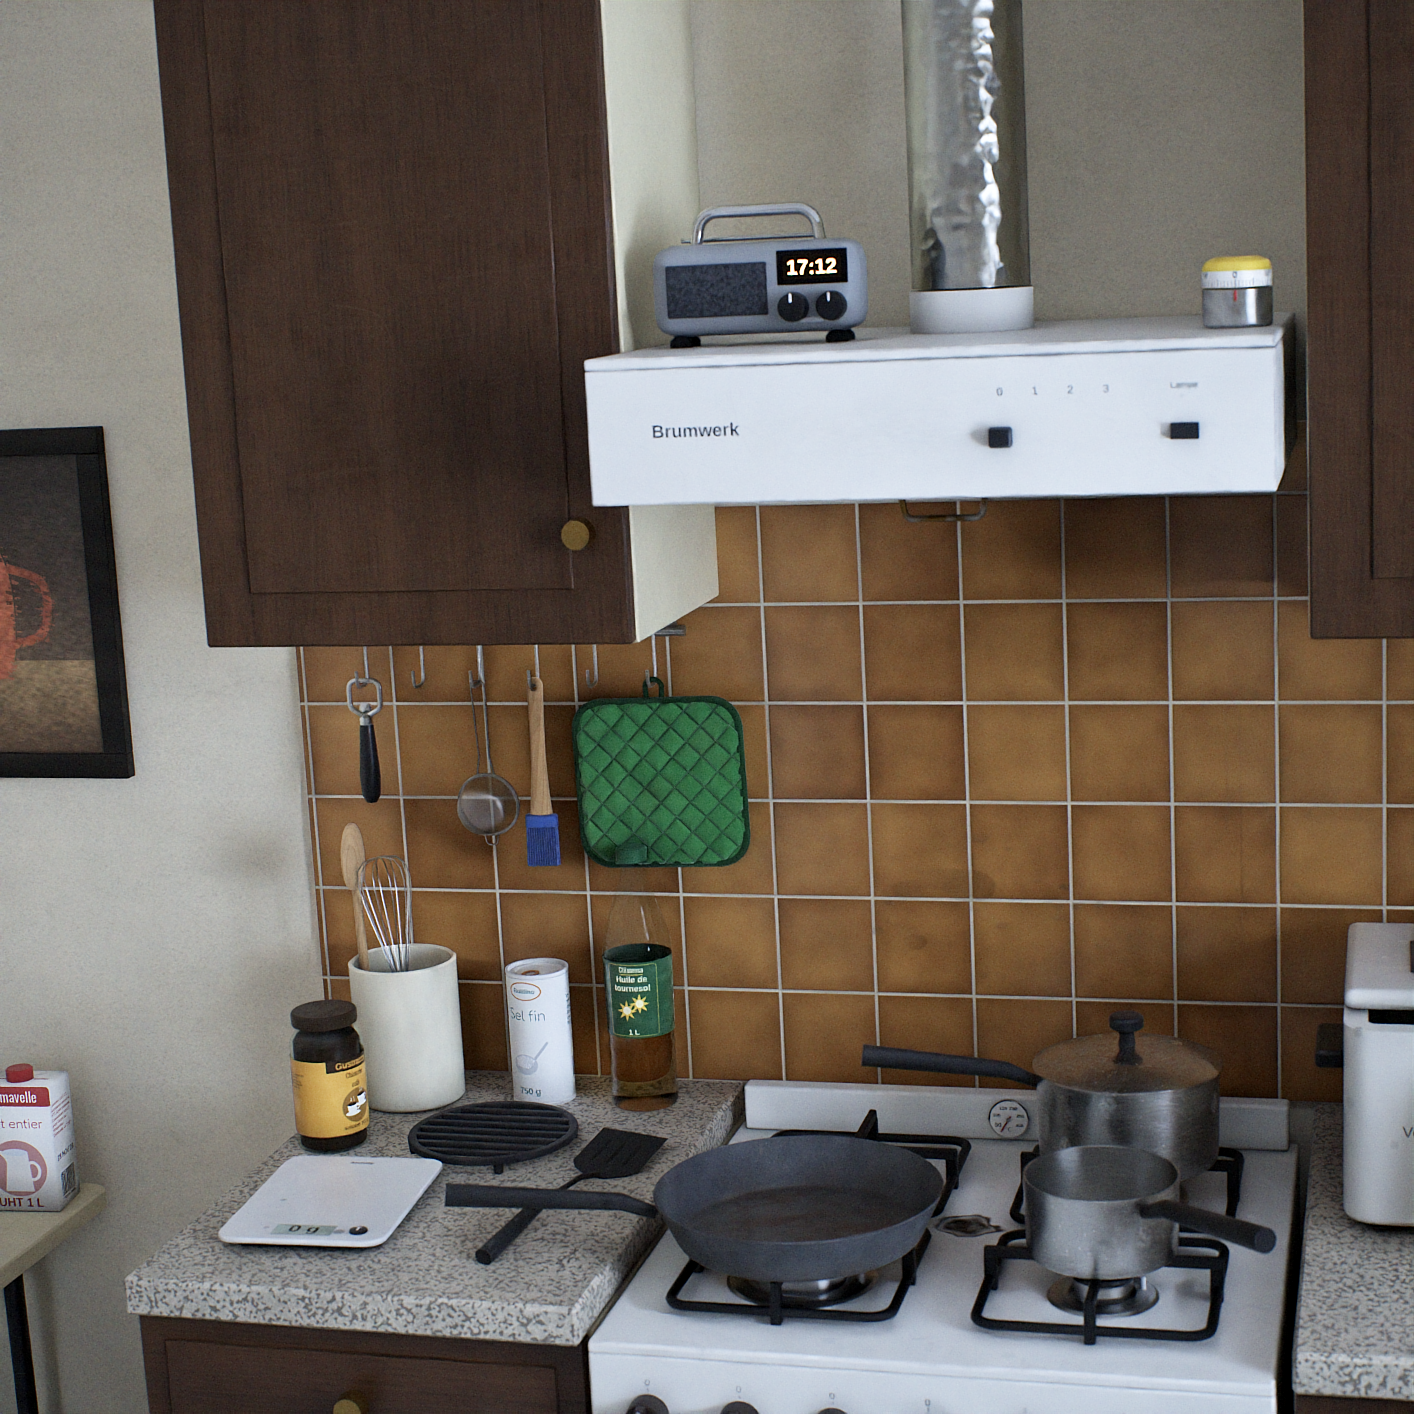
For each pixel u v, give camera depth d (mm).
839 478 2209
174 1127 3053
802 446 2212
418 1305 2300
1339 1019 2653
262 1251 2426
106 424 2897
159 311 2853
